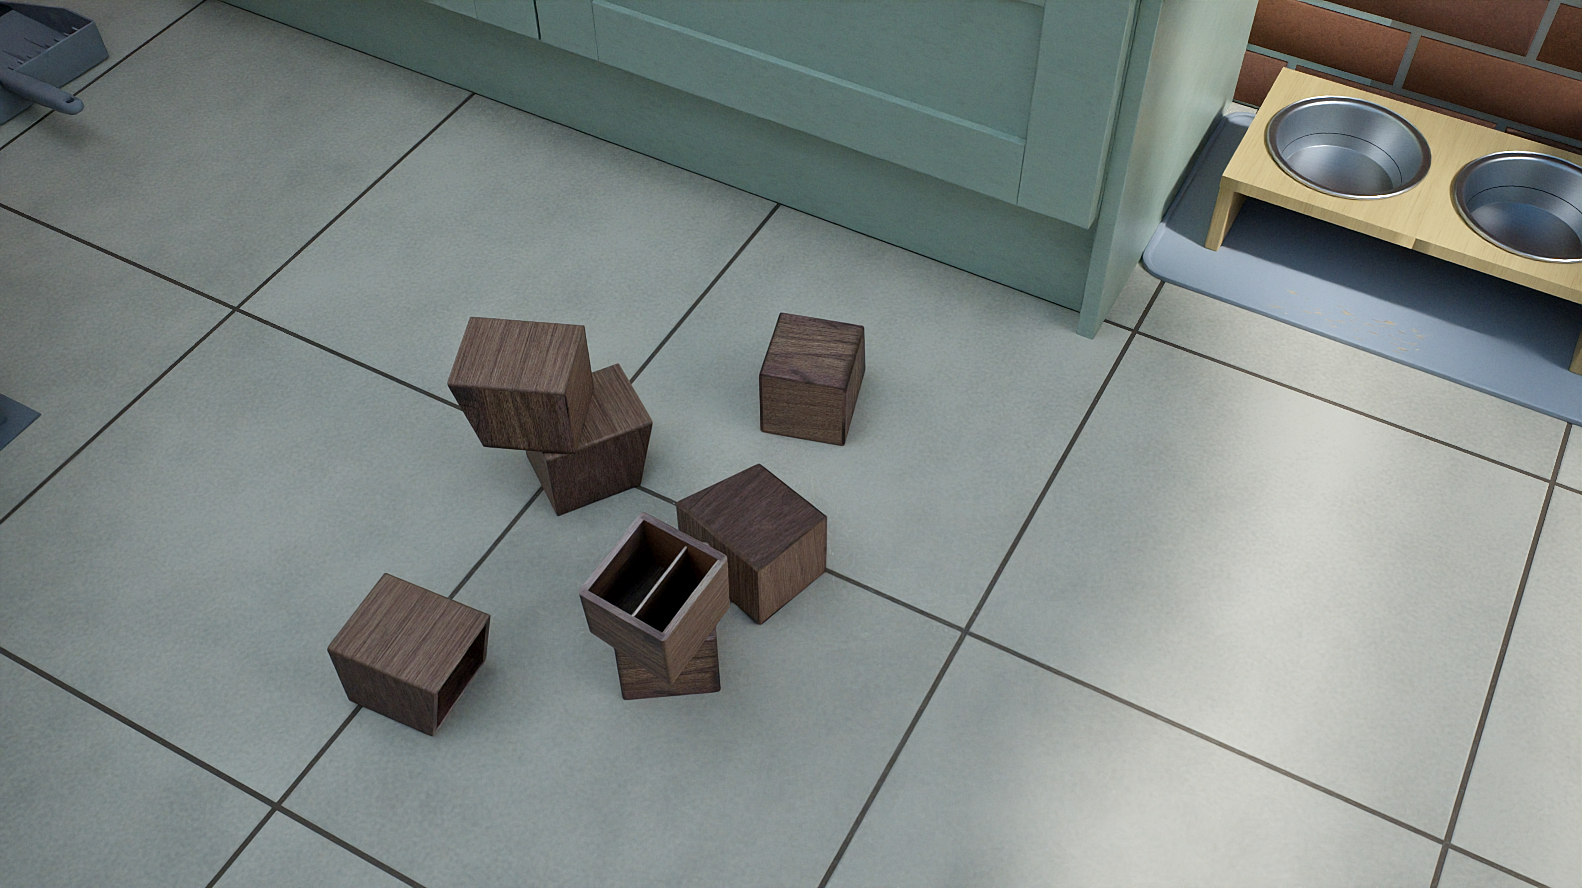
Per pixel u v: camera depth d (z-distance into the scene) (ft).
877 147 4.743
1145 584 4.334
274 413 4.749
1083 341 4.947
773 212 5.355
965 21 4.289
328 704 4.085
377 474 4.593
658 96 5.303
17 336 4.964
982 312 5.032
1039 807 3.892
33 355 4.909
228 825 3.861
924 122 4.581
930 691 4.114
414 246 5.238
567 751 3.995
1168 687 4.118
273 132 5.634
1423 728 4.037
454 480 4.578
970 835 3.842
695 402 4.778
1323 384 4.826
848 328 4.613
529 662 4.169
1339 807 3.891
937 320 5.008
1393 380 4.837
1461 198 4.872
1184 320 5.008
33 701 4.091
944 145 4.604
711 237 5.266
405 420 4.730
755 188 5.383
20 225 5.307
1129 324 4.997
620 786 3.930
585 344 4.306
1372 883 3.761
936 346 4.933
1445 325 4.984
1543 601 4.296
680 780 3.941
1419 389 4.812
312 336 4.963
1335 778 3.943
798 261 5.189
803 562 4.216
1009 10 4.192
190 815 3.878
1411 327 4.978
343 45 5.985
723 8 4.696
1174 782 3.937
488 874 3.776
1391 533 4.449
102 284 5.119
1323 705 4.082
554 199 5.394
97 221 5.321
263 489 4.556
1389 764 3.969
